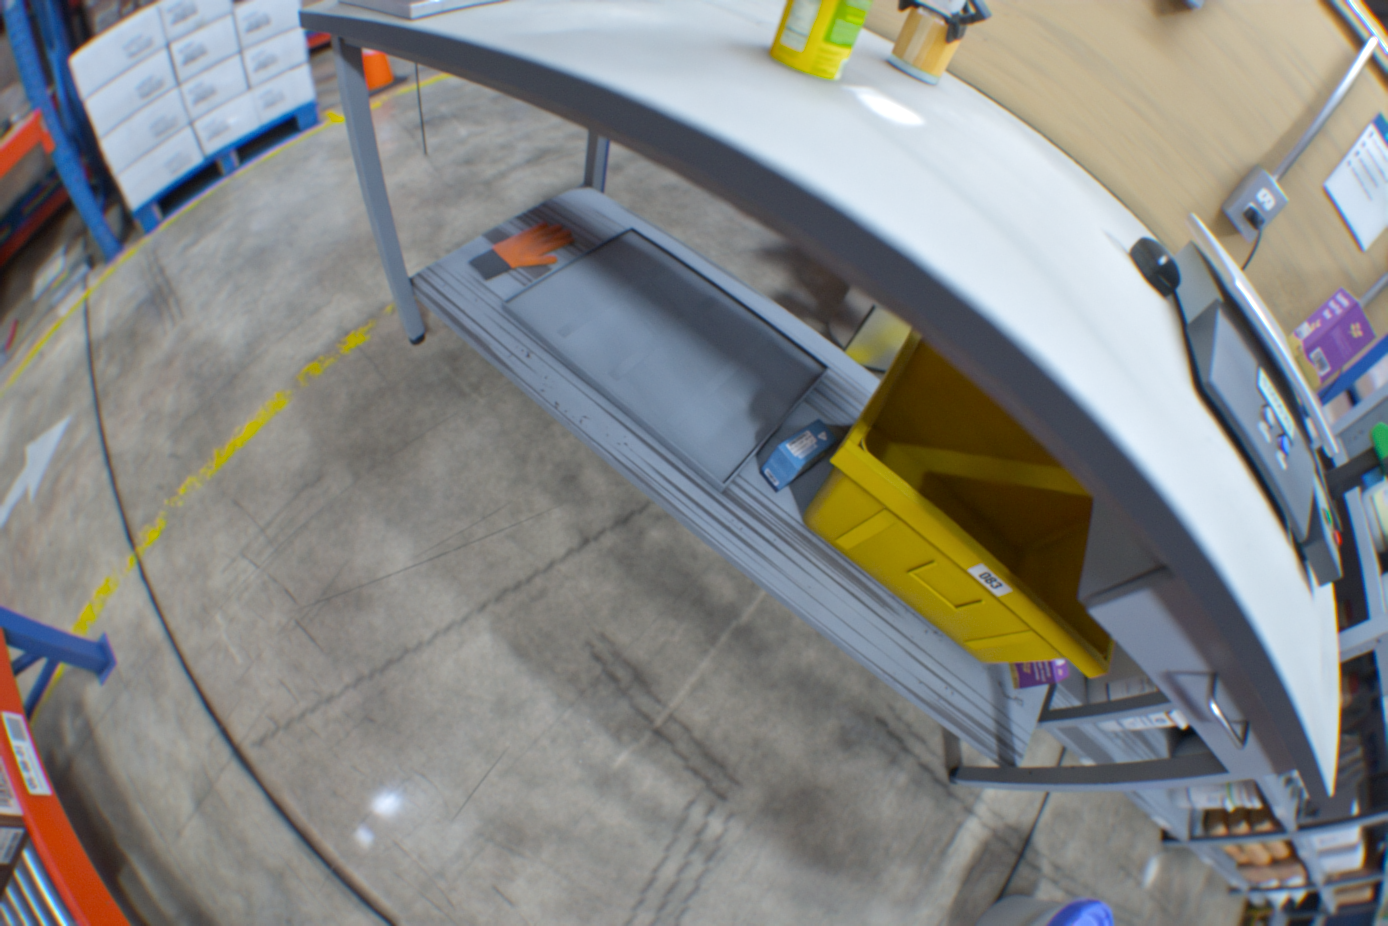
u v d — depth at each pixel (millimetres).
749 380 1019
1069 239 341
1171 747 887
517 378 923
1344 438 379
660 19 383
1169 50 326
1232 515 229
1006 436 857
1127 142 491
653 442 922
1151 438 228
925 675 817
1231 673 250
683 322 1055
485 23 317
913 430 990
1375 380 1310
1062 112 538
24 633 278
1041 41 472
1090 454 237
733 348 1051
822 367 1084
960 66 597
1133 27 344
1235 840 553
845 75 398
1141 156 488
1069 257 316
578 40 311
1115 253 383
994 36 518
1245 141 320
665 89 277
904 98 410
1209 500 224
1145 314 327
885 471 631
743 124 269
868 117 337
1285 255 365
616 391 937
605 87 271
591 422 913
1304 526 241
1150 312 336
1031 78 532
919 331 321
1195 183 440
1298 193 285
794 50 344
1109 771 514
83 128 688
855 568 891
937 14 401
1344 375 343
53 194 773
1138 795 802
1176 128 408
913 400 946
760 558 861
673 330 1038
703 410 959
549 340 947
